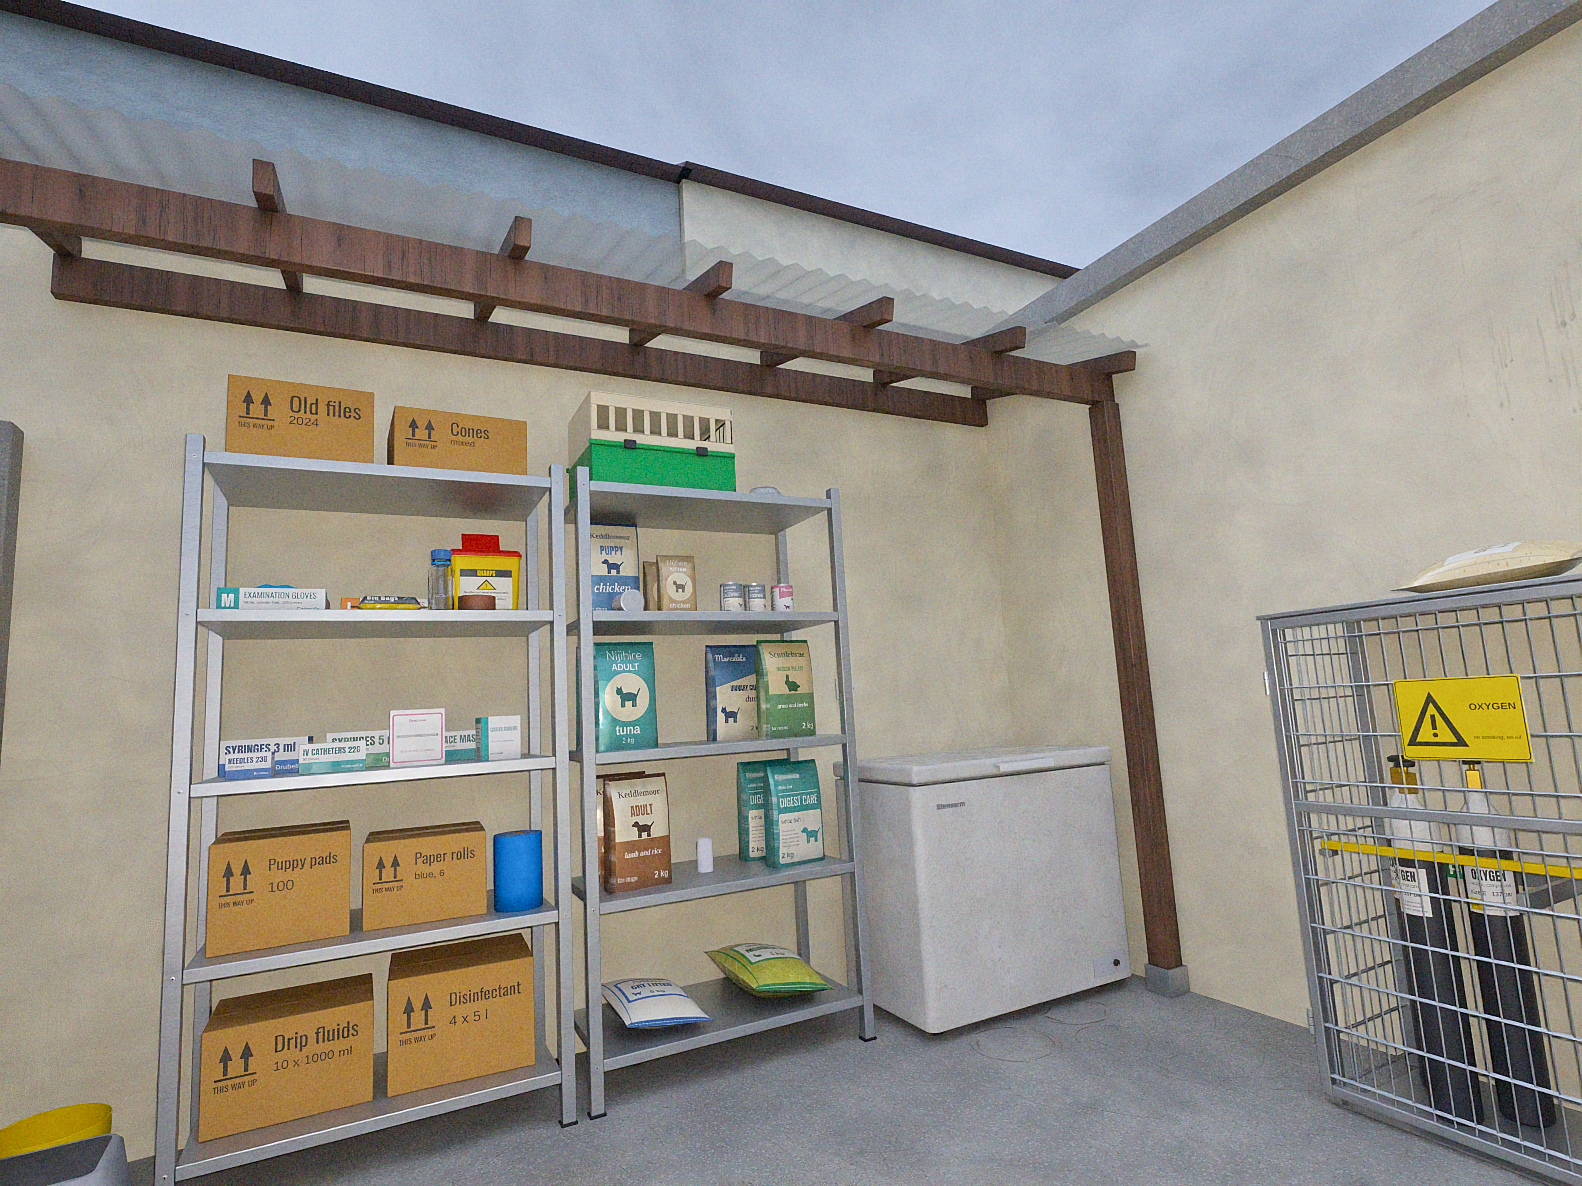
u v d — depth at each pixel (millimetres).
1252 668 2655
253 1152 1838
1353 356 2392
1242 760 2682
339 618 2071
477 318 2734
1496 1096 2011
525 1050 2201
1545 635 1993
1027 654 3563
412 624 2221
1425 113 2233
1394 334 2296
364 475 2160
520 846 2245
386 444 2614
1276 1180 1735
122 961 2136
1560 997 1958
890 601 3431
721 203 7764
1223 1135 1921
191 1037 2178
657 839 2463
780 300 2638
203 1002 2158
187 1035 2175
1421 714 1851
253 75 6121
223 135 5970
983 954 2624
